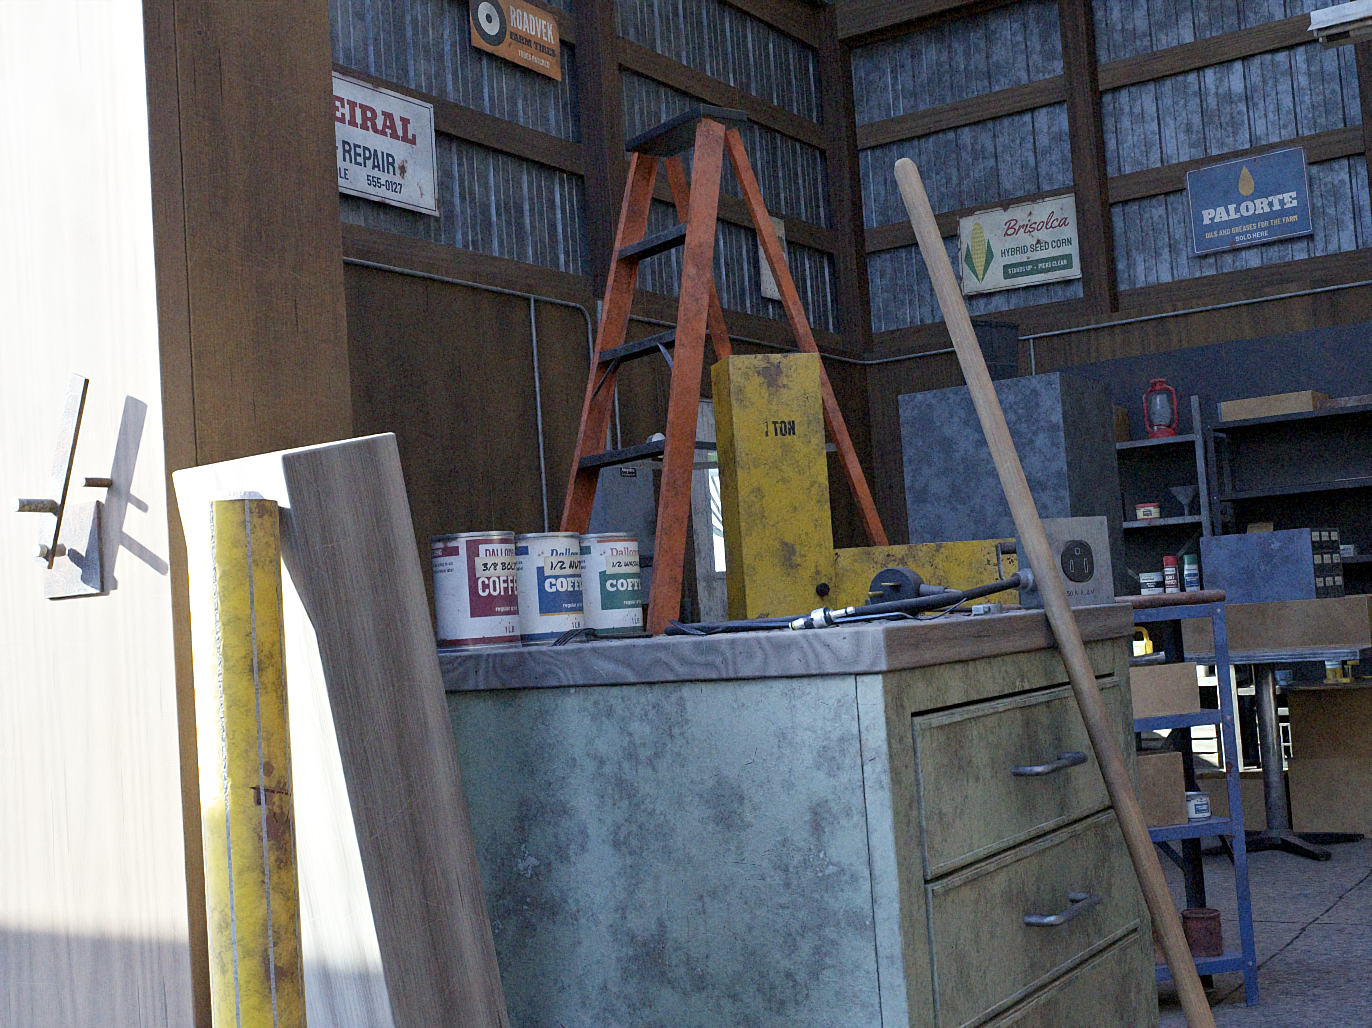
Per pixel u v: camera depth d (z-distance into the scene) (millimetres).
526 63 7091
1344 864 5620
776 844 1643
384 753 1402
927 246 2008
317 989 1429
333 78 6084
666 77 8041
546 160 7150
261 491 1356
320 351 1700
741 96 8647
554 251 7202
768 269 8713
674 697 1714
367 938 1383
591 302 7073
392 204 6290
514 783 1831
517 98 7106
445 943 1443
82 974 1578
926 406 6346
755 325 8544
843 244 9336
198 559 1293
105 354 1571
